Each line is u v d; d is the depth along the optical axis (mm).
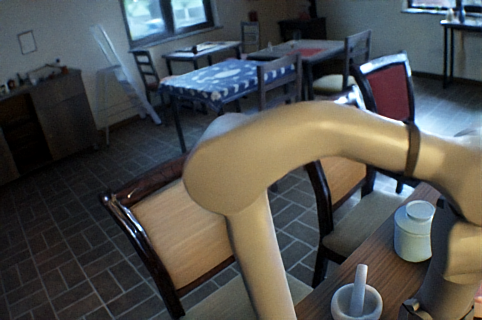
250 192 278
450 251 274
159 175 1013
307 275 1746
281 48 3330
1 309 1738
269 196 2466
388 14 4354
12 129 3151
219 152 267
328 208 1282
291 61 2283
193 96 2472
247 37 5306
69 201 2835
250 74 2563
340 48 3002
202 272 1090
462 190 244
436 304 341
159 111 4653
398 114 1857
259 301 355
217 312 1048
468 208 247
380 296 614
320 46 3165
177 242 1028
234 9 5024
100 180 3104
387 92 1799
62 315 1690
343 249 1234
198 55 3926
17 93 3022
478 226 255
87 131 3599
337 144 262
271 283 343
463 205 248
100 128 3955
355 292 626
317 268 1431
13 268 2089
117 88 4211
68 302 1778
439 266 294
